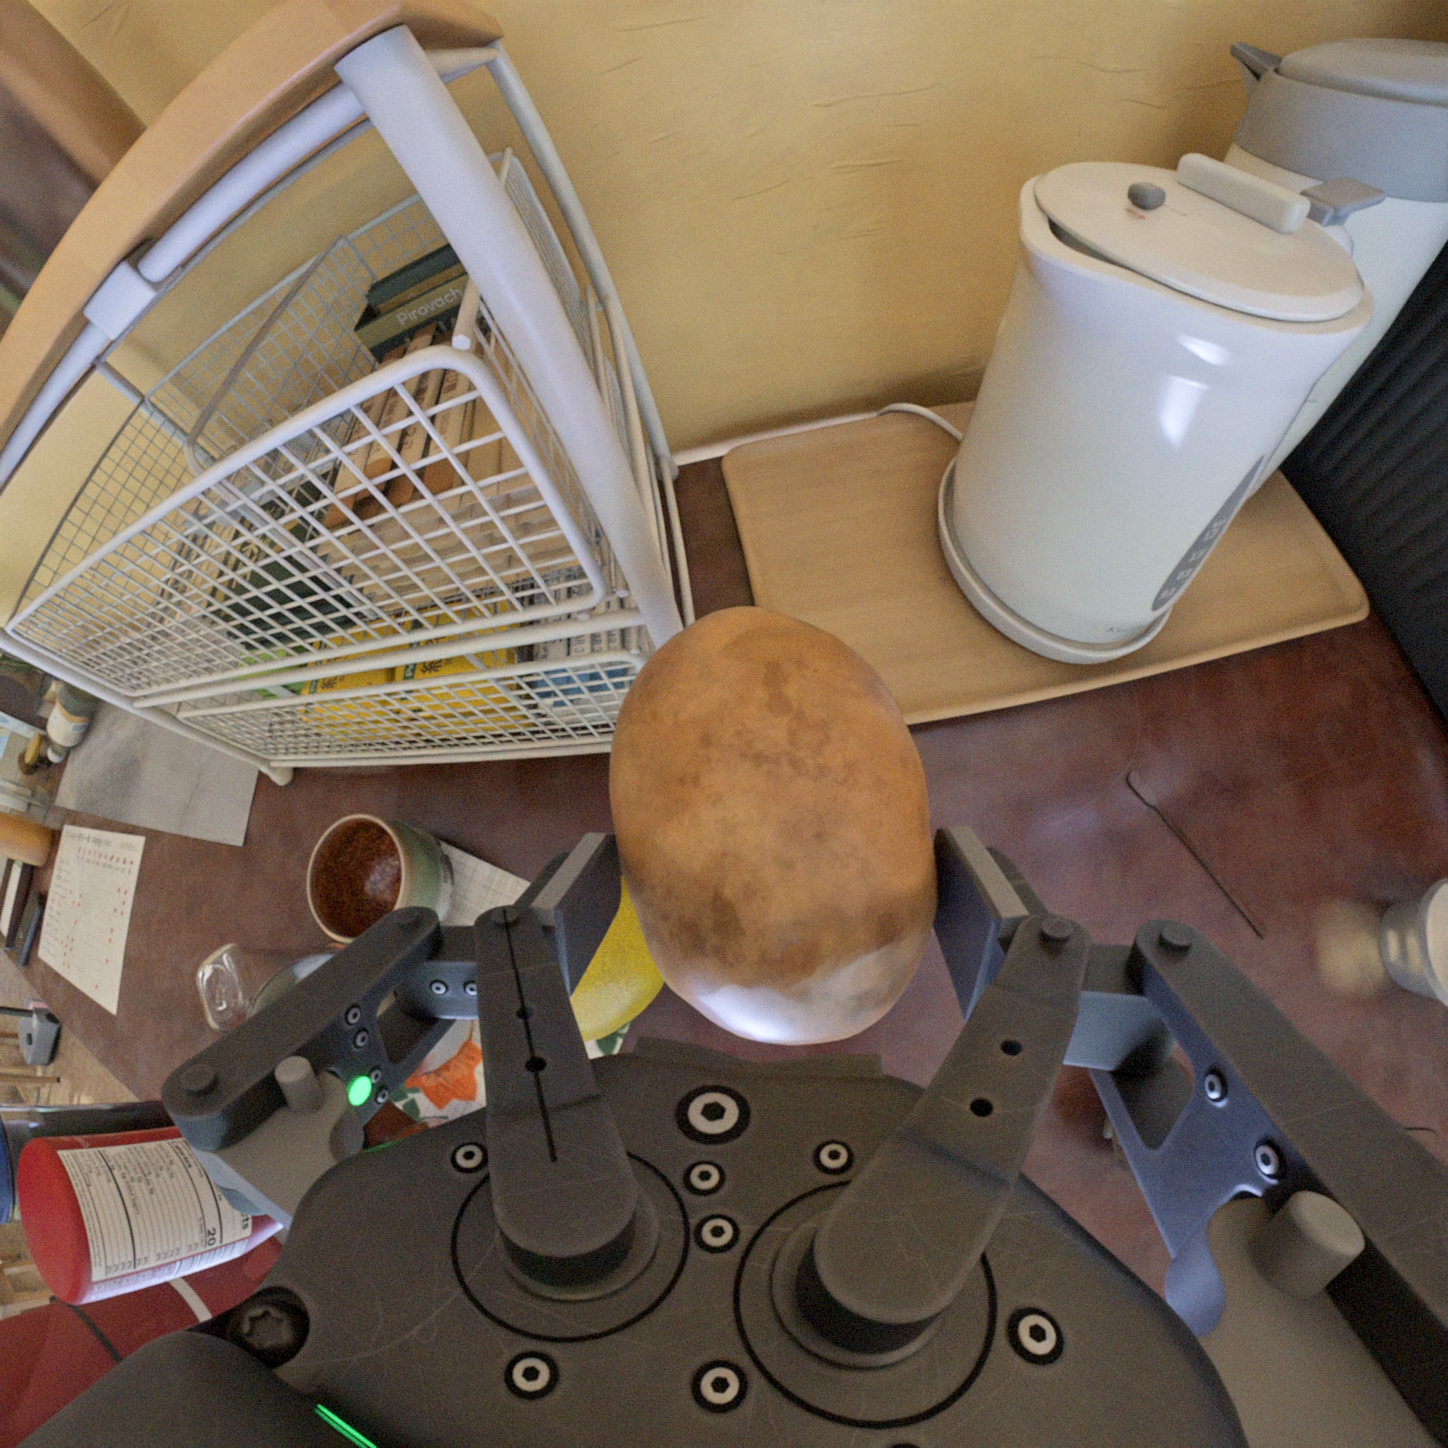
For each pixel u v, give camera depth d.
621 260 0.269
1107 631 0.146
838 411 0.334
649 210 0.237
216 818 0.459
